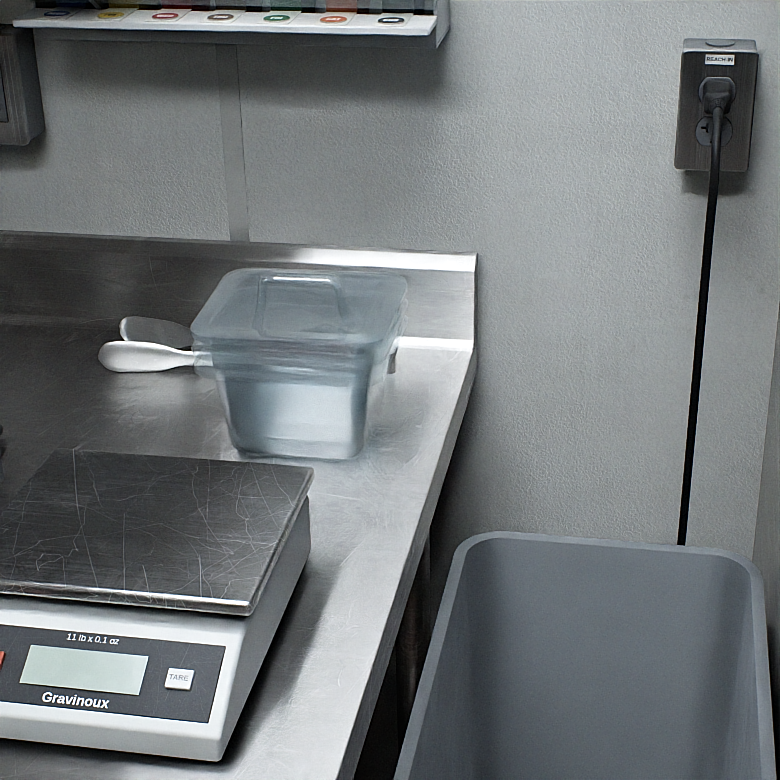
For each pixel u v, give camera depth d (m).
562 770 1.576
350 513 1.268
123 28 1.373
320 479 1.321
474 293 1.533
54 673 1.000
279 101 1.510
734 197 1.467
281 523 1.085
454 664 1.389
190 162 1.559
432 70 1.466
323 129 1.515
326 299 1.567
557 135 1.472
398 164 1.517
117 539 1.070
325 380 1.500
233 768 0.981
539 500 1.667
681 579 1.451
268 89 1.506
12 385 1.506
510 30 1.434
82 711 0.984
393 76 1.476
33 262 1.613
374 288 1.551
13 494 1.309
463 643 1.446
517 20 1.428
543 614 1.498
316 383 1.494
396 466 1.339
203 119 1.534
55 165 1.590
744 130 1.383
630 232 1.504
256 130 1.529
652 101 1.439
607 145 1.467
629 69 1.429
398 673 1.709
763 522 1.517
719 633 1.464
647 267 1.517
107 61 1.525
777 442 1.414
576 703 1.536
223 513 1.100
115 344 1.510
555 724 1.553
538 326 1.570
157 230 1.602
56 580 1.025
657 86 1.432
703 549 1.441
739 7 1.384
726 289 1.512
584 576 1.470
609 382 1.584
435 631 1.331
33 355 1.570
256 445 1.380
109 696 0.987
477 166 1.502
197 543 1.063
